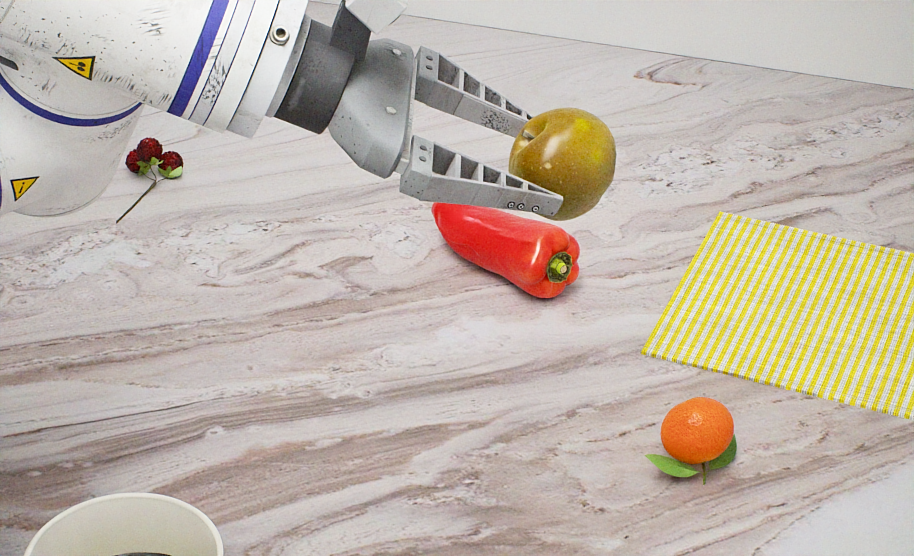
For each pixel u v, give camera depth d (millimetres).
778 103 1879
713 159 1798
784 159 1798
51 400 1519
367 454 1466
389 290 1635
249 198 1748
